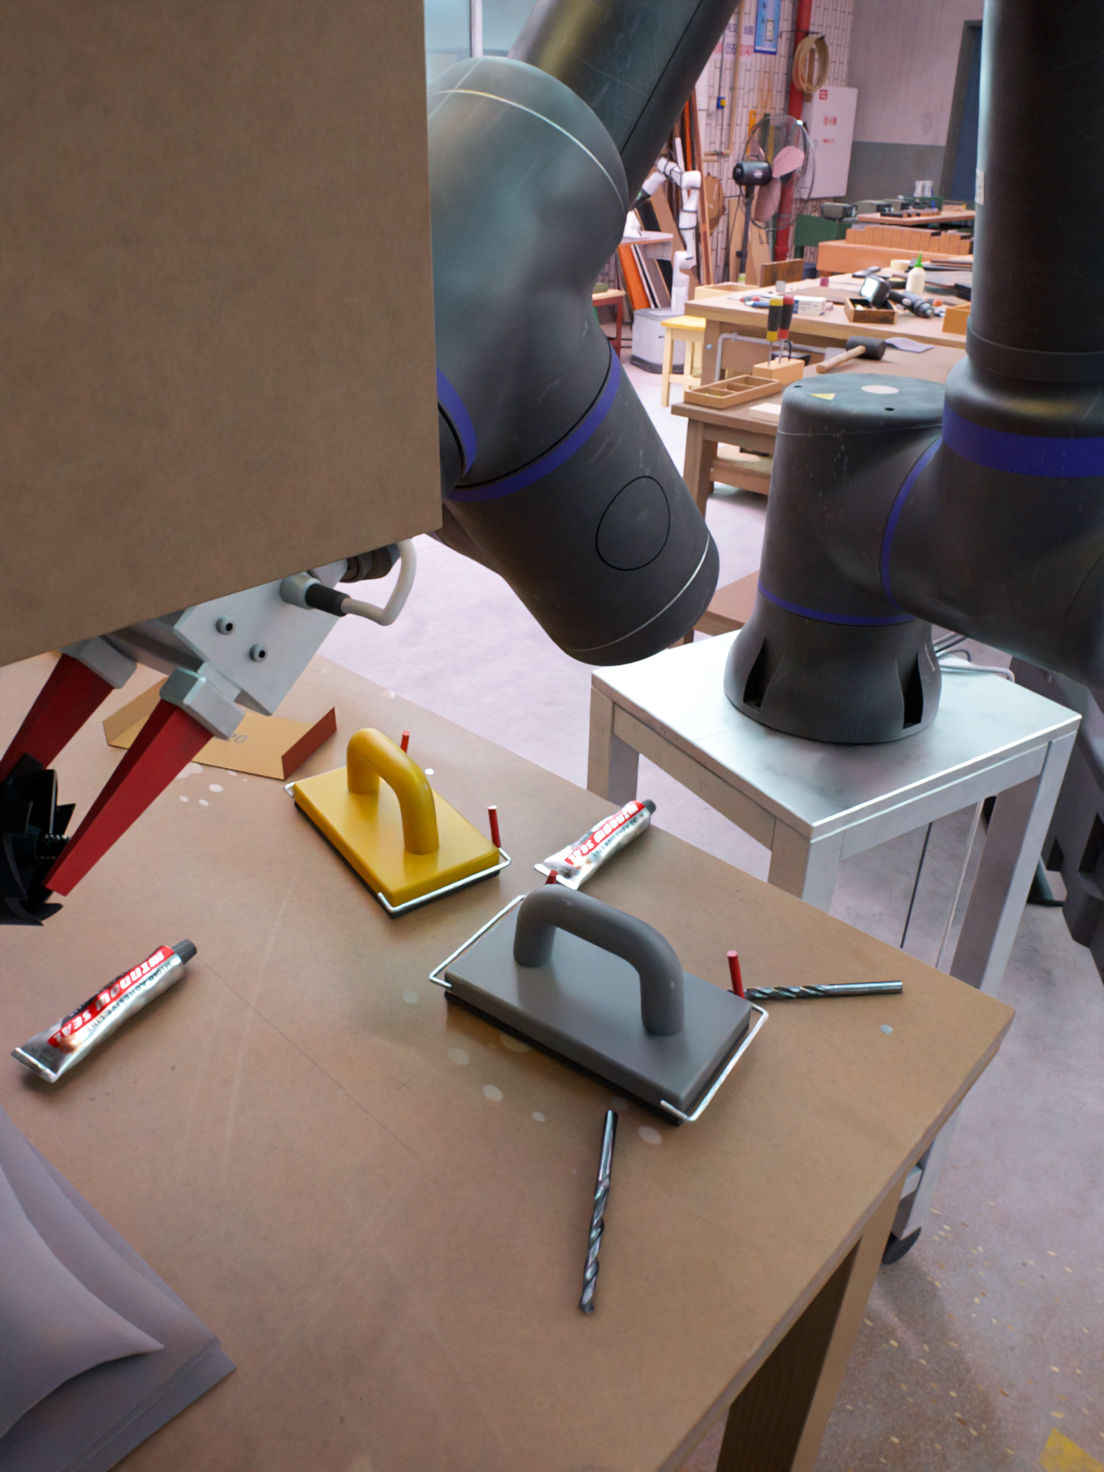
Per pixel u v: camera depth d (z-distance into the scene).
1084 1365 1.261
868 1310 1.329
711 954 0.668
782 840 0.863
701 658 1.082
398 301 0.230
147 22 0.172
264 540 0.225
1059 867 2.015
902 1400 1.227
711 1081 0.576
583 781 2.402
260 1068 0.585
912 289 4.135
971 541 0.754
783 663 0.939
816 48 8.418
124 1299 0.454
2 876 0.319
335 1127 0.551
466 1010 0.624
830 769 0.897
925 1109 0.565
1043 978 1.862
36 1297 0.421
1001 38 0.587
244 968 0.653
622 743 1.067
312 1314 0.463
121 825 0.341
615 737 1.057
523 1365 0.444
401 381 0.238
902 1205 1.322
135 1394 0.418
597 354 0.431
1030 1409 1.216
